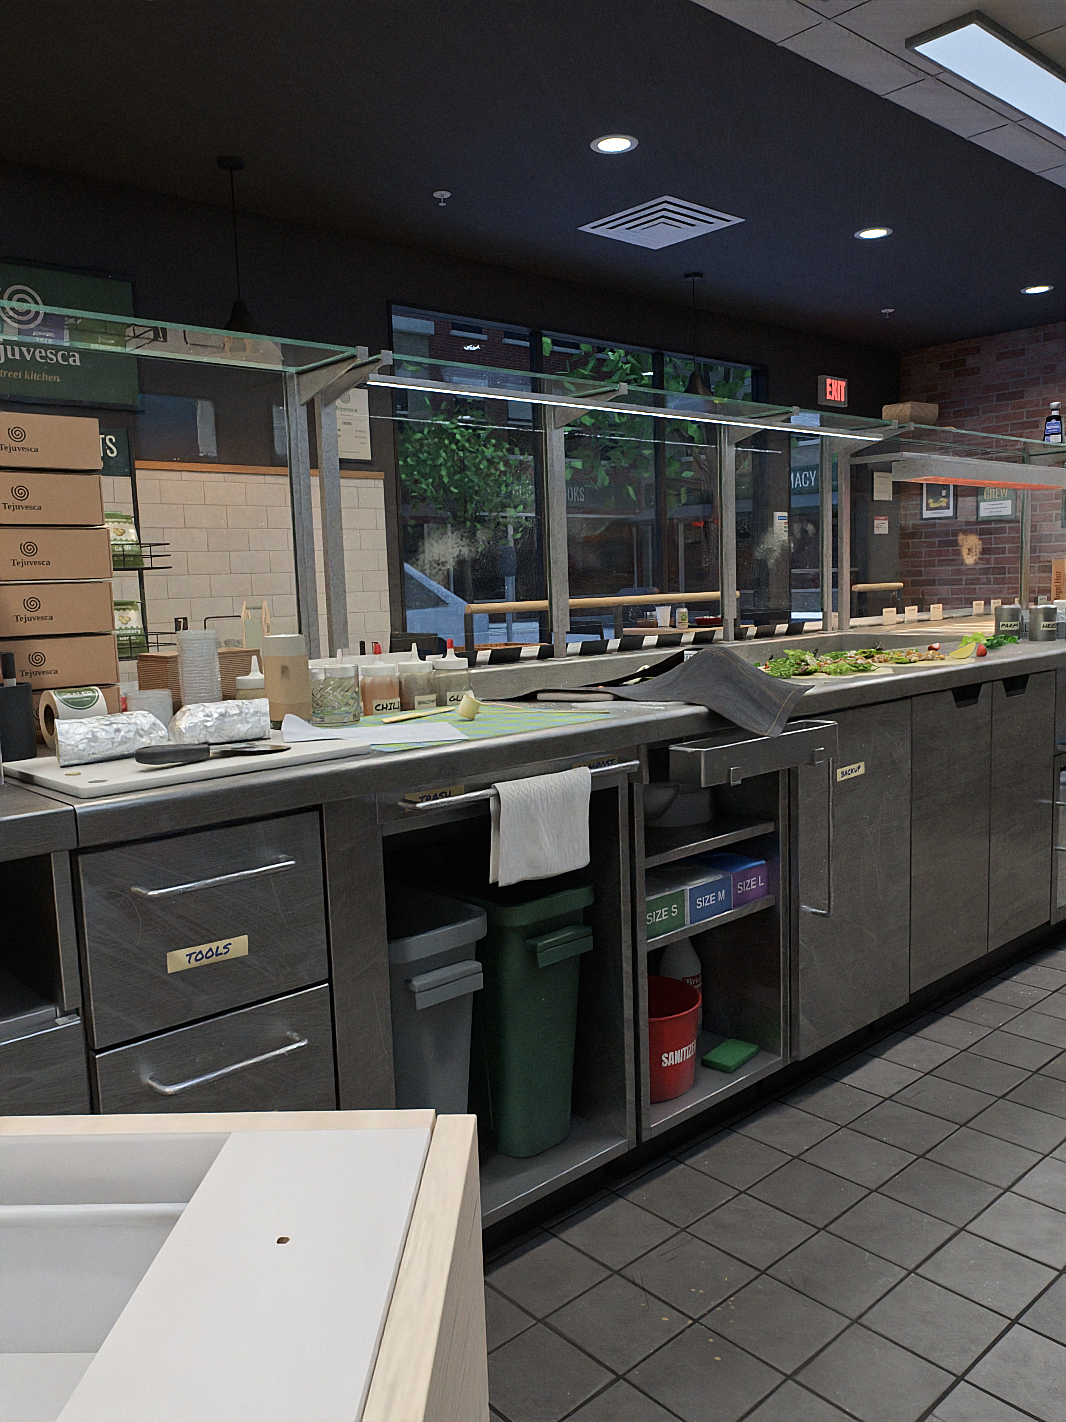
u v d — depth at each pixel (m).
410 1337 0.353
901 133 4.329
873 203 5.147
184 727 1.440
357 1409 0.320
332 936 1.404
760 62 3.686
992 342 8.193
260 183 4.630
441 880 2.104
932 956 2.477
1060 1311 1.571
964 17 3.410
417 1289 0.377
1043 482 4.264
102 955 1.205
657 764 2.297
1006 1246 1.727
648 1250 1.749
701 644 3.436
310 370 2.341
